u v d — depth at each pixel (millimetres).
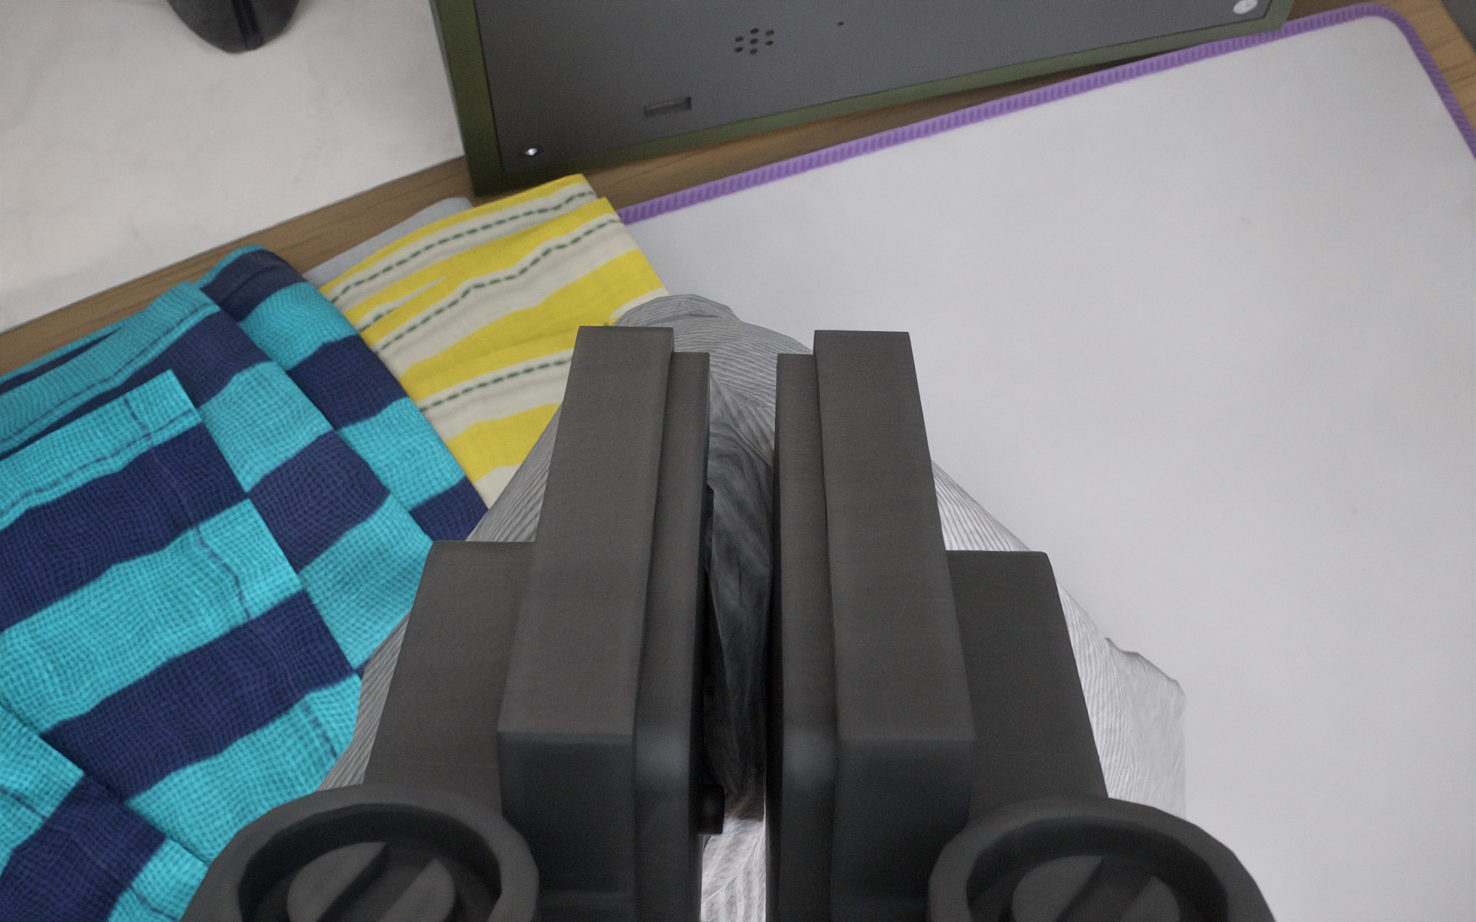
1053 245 361
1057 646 91
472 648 90
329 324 332
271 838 68
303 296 337
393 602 306
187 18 366
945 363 351
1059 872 68
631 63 335
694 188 363
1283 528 341
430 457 319
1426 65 380
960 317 354
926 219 362
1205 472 344
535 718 71
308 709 296
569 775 71
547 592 79
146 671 295
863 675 74
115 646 296
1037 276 358
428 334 332
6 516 304
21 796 281
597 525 84
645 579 80
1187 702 328
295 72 374
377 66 375
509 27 315
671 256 357
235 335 328
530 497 125
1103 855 71
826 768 73
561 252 343
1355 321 357
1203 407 349
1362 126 374
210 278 349
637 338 101
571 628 77
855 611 78
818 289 355
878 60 355
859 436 92
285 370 327
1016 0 347
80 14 379
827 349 101
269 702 296
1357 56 380
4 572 299
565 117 345
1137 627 333
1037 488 342
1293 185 368
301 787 291
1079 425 347
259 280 343
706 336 154
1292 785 323
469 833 69
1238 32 378
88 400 321
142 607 299
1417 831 320
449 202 352
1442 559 339
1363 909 315
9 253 357
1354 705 328
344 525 311
